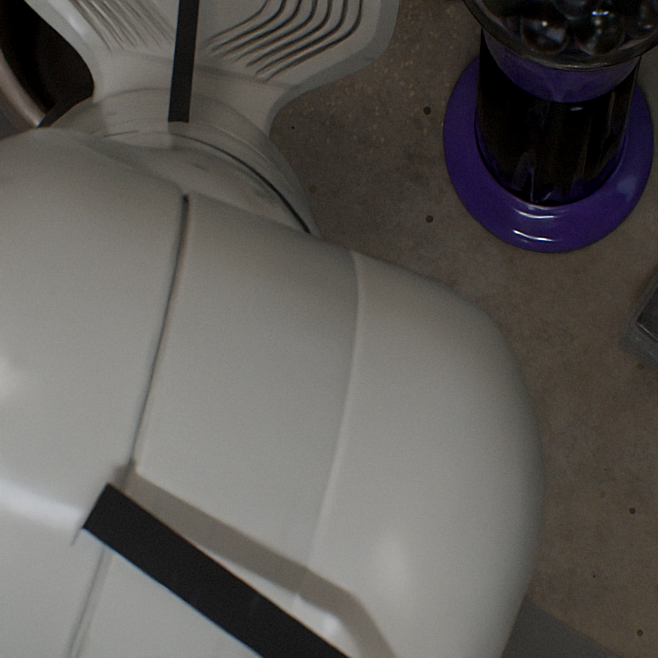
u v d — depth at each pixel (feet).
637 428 2.799
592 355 2.836
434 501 0.866
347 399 0.870
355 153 2.950
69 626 0.860
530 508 0.906
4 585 0.848
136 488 0.840
